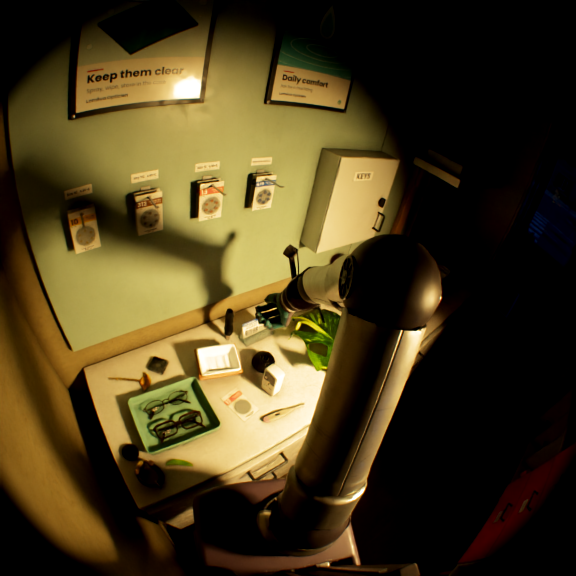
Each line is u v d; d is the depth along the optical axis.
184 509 0.667
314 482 0.295
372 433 0.275
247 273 0.941
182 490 0.583
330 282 0.354
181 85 0.460
